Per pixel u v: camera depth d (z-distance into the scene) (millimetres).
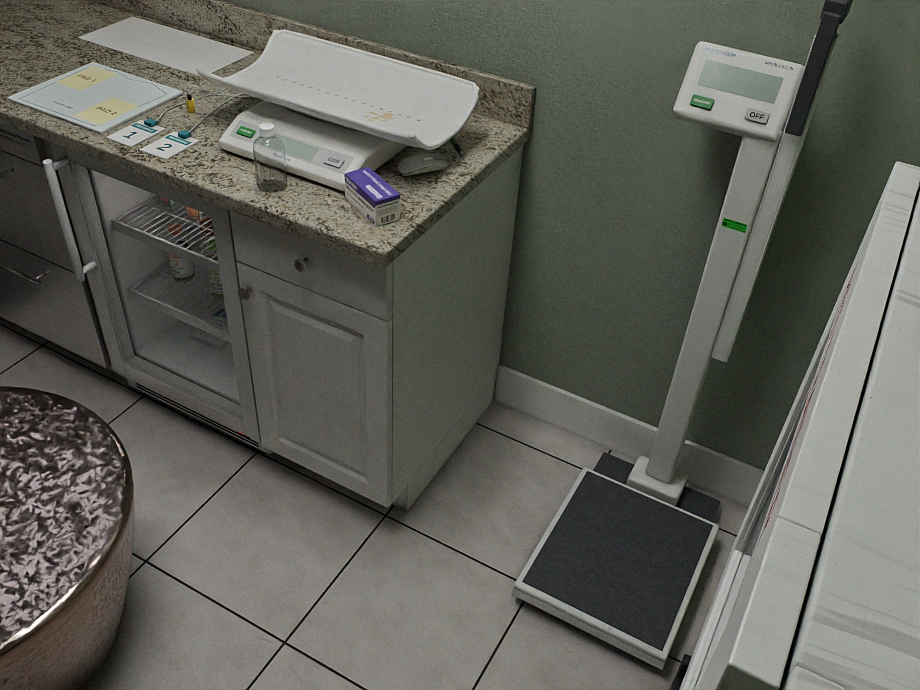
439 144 1781
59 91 2033
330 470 2176
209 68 2197
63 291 2348
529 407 2565
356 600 2070
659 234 2038
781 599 317
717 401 2225
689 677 675
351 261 1710
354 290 1753
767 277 1961
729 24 1699
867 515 344
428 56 2082
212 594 2062
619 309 2218
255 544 2178
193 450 2409
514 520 2280
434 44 2055
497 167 1947
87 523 1684
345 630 2008
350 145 1791
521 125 2034
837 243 1836
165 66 2193
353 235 1644
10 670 1521
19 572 1592
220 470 2358
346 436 2059
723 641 371
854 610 310
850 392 407
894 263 495
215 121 1975
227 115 2002
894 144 1671
